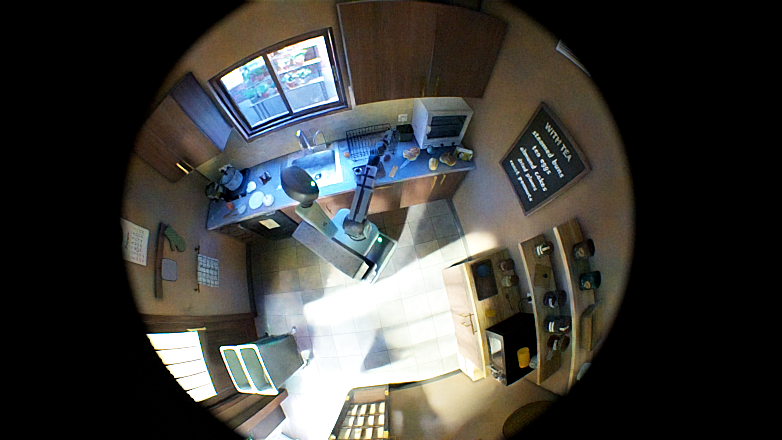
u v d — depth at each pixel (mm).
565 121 501
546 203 799
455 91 1039
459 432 583
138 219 557
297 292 2065
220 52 522
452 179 1785
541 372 554
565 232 570
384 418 929
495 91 927
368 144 1641
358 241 1279
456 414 818
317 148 1690
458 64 819
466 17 483
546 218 831
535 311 727
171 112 498
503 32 520
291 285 2098
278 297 2043
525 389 721
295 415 1377
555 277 768
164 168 810
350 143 1688
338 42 811
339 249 924
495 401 780
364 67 808
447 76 915
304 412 1415
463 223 2077
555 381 508
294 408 1432
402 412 1044
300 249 2258
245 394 1003
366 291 2051
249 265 2148
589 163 438
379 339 1842
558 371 527
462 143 1651
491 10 460
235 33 458
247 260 2131
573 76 309
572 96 383
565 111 472
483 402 840
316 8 525
